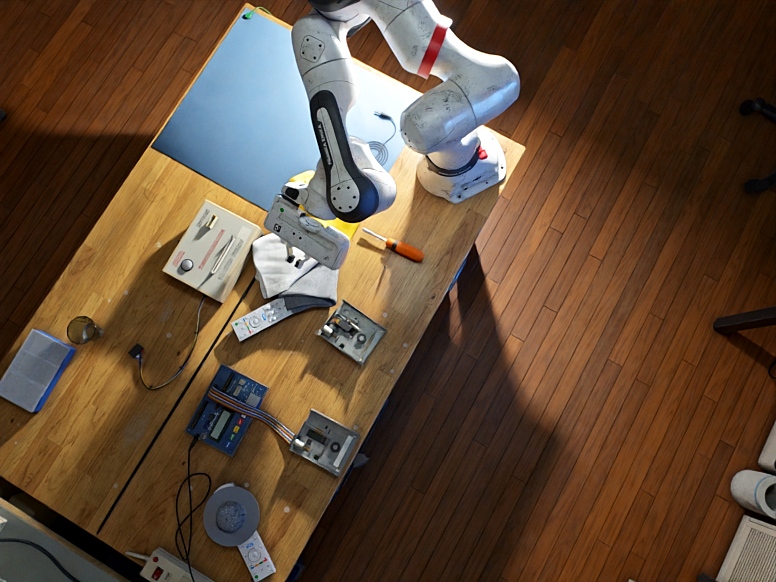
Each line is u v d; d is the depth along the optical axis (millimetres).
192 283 1318
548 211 2203
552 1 2363
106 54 2330
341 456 1299
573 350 2108
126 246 1403
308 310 1372
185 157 1441
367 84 1474
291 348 1356
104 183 2231
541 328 2123
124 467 1310
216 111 1463
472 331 2122
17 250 2185
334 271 1362
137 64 2321
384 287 1382
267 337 1361
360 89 1472
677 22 2344
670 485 2022
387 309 1372
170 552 1277
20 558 1239
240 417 1315
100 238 1407
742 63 2310
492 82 1056
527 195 2215
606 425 2059
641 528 1997
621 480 2025
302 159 1439
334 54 1104
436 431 2058
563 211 2203
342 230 1388
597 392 2080
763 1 2359
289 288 1343
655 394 2078
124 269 1393
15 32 2349
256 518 1261
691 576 1968
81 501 1297
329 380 1343
